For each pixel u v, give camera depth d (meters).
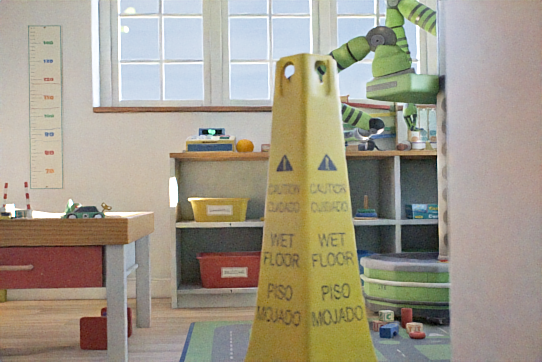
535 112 1.068
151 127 3.967
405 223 3.626
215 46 4.199
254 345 1.909
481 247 1.307
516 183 1.143
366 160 3.997
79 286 2.347
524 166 1.111
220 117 3.987
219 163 3.956
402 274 3.024
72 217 2.385
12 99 3.931
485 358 1.295
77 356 2.514
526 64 1.098
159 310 3.511
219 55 4.200
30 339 2.823
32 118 3.930
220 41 4.201
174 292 3.562
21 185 3.929
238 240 3.957
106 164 3.953
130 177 3.959
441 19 3.100
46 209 3.934
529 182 1.094
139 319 3.047
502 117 1.197
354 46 3.187
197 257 3.584
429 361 2.353
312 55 1.878
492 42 1.237
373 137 3.885
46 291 3.914
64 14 3.950
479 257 1.318
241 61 4.233
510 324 1.177
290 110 1.874
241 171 3.961
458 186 1.432
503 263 1.203
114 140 3.956
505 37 1.179
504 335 1.203
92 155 3.949
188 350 2.565
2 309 3.600
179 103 4.204
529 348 1.103
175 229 3.566
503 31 1.187
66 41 3.949
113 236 2.318
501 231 1.209
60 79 3.940
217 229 3.952
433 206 3.680
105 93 4.165
